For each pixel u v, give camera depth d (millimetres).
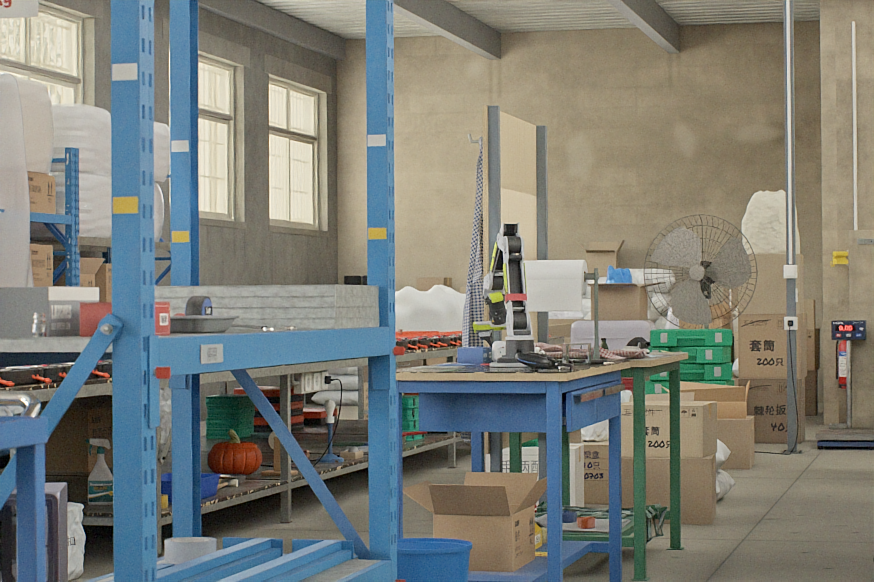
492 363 6480
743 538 8488
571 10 19147
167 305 3280
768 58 20001
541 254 8260
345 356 3974
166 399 14613
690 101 20197
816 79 19880
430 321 16587
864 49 16119
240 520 9338
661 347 12748
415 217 20917
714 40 20138
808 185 19895
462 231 20788
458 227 20799
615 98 20390
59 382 6738
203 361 3221
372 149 4302
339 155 21130
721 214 20112
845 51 16158
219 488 8708
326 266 20751
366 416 16662
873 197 16096
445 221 20835
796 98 19929
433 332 15026
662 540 8443
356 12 19246
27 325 3168
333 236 20992
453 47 20823
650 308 19023
